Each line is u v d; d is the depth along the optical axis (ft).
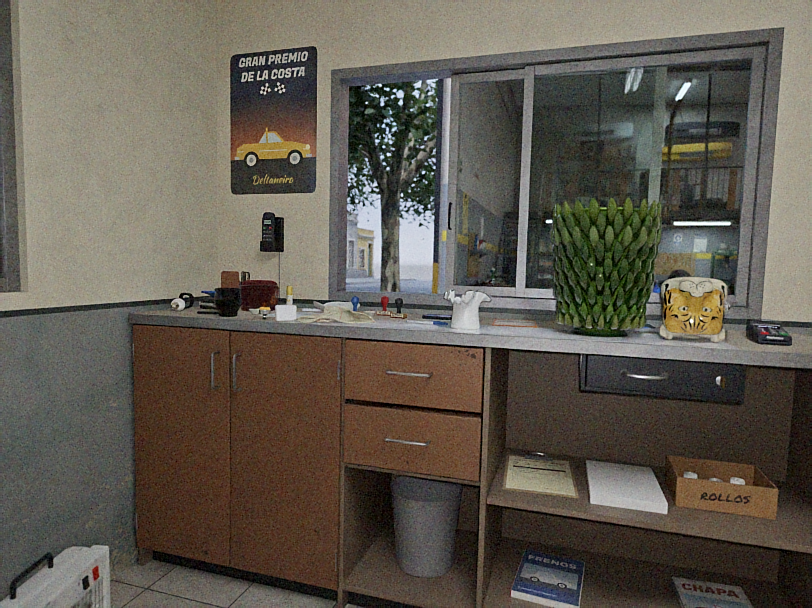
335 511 5.727
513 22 6.506
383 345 5.425
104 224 6.038
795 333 5.849
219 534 6.202
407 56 6.925
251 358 5.900
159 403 6.322
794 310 5.853
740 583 6.032
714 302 4.762
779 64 5.730
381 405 6.602
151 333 6.282
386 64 7.017
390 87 36.042
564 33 6.344
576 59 6.372
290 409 5.800
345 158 7.530
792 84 5.708
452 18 6.720
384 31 6.992
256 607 5.917
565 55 6.358
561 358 6.582
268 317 6.235
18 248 5.212
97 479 6.111
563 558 6.331
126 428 6.481
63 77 5.473
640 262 4.859
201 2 7.395
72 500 5.810
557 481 5.765
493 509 5.952
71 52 5.546
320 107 7.337
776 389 5.919
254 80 7.599
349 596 6.004
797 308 5.844
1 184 5.056
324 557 5.808
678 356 4.611
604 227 4.809
